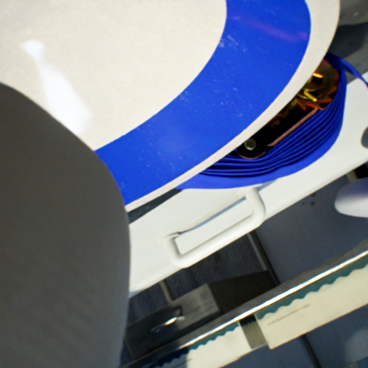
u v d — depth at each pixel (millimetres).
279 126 376
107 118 280
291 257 4675
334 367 4495
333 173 974
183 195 738
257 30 228
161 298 5101
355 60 470
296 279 2243
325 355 4529
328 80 376
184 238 954
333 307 2251
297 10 202
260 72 249
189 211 819
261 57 242
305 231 4627
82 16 247
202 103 272
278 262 4723
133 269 1000
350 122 764
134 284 1122
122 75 267
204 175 374
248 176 378
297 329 2316
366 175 5000
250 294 2693
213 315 2428
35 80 262
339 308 2240
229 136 279
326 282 2265
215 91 266
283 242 4709
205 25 238
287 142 376
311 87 372
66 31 253
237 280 2663
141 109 279
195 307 2467
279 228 4727
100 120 280
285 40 226
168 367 2520
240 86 259
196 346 2468
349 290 2224
